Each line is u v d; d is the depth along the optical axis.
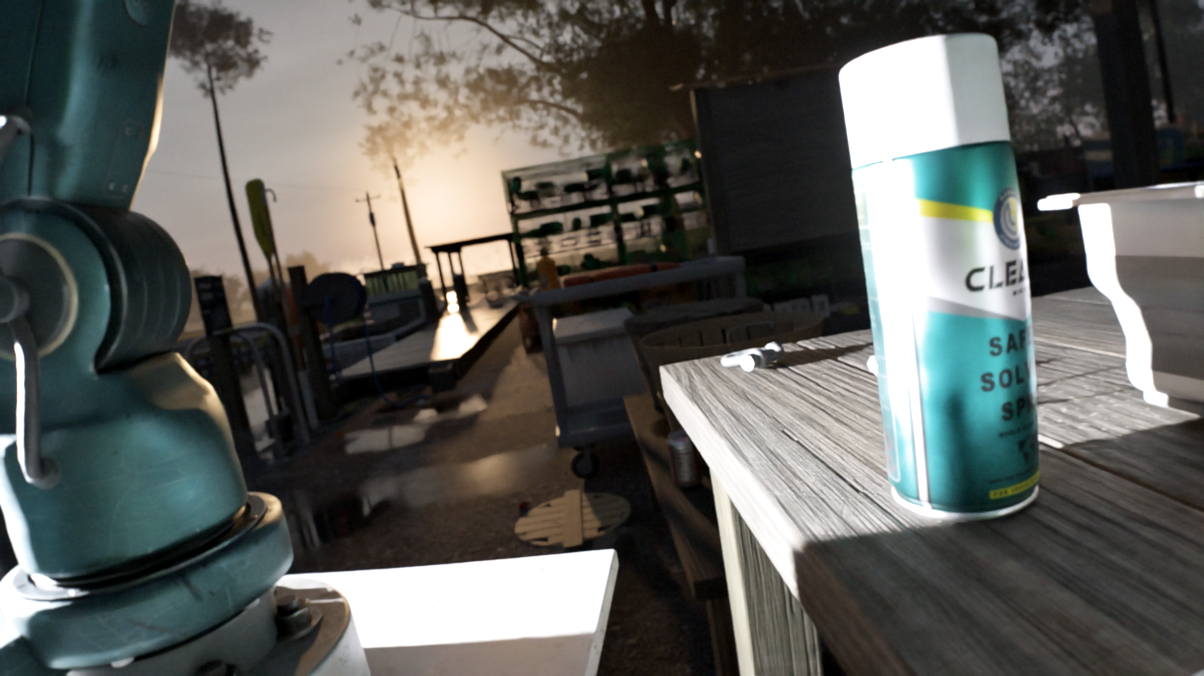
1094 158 12.130
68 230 0.202
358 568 2.226
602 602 0.336
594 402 3.154
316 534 2.604
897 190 0.236
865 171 0.248
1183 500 0.221
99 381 0.209
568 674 0.279
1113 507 0.228
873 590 0.212
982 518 0.241
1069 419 0.323
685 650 1.488
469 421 4.184
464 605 0.354
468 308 13.134
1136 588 0.178
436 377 5.370
